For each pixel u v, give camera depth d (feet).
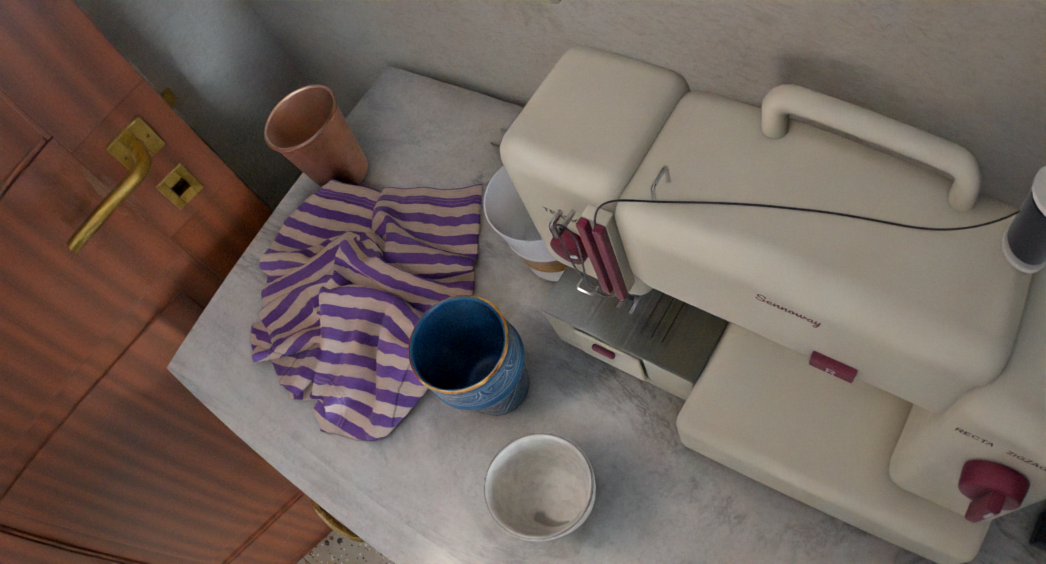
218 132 3.289
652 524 1.705
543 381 1.976
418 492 1.906
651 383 1.861
